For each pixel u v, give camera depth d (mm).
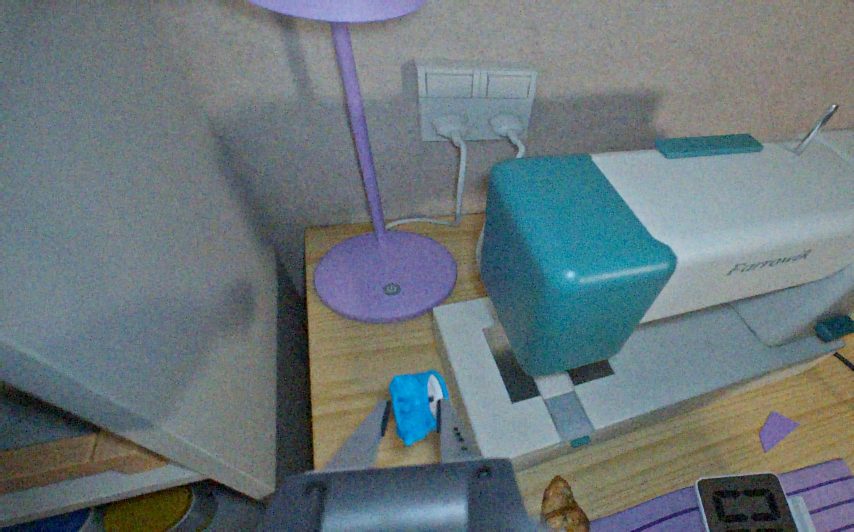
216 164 410
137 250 253
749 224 264
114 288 225
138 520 492
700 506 406
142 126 286
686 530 409
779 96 647
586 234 231
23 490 298
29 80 194
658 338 451
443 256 552
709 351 452
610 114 577
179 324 284
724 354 453
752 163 313
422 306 500
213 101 416
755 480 418
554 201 244
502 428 360
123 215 246
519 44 462
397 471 147
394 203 588
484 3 419
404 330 495
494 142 556
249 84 413
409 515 134
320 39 401
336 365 454
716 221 259
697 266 253
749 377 440
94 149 231
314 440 404
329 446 402
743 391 501
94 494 303
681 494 429
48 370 178
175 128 336
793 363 464
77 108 224
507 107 495
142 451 295
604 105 562
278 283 549
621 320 267
